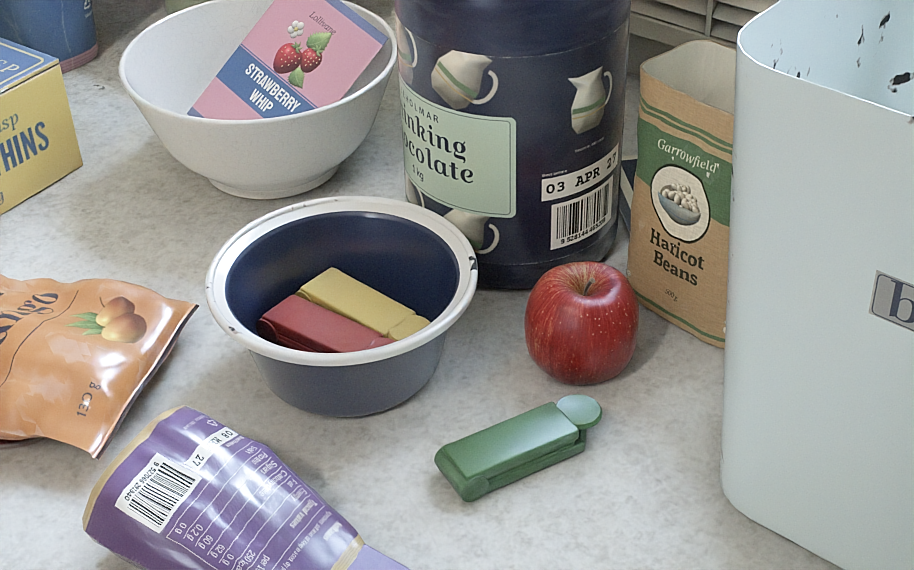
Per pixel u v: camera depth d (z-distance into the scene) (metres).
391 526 0.637
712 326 0.730
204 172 0.833
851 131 0.476
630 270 0.767
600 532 0.631
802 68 0.569
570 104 0.710
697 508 0.642
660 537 0.628
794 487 0.598
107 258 0.819
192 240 0.832
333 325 0.707
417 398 0.710
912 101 0.652
